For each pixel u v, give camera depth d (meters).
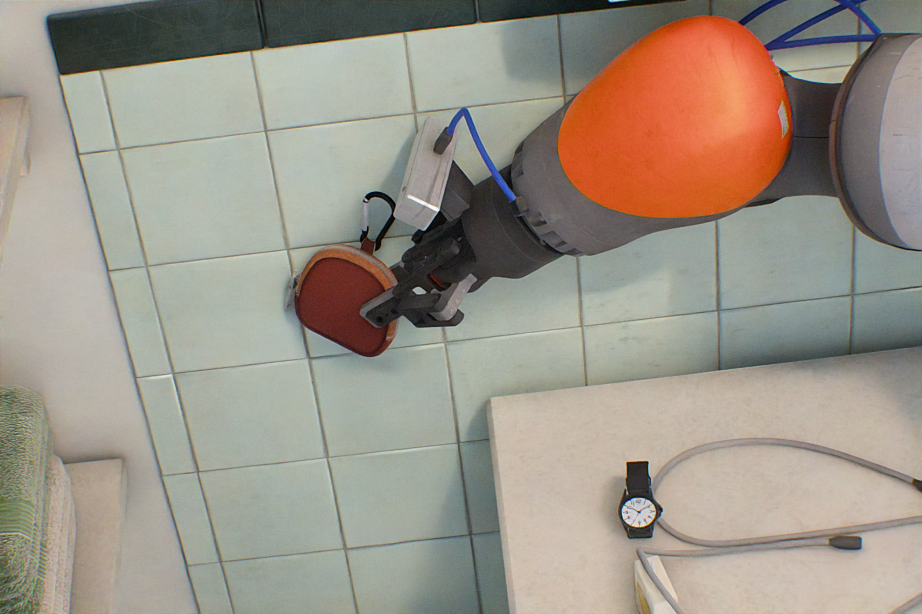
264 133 1.441
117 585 1.524
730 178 1.261
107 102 1.416
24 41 1.384
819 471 1.473
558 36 1.406
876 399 1.530
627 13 1.396
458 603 1.763
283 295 1.534
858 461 1.472
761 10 1.327
